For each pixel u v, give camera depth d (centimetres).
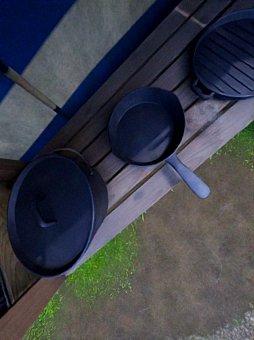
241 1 31.2
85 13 36.8
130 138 34.0
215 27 31.3
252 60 28.2
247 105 27.8
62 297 60.6
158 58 35.4
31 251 24.5
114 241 57.2
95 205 21.6
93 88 59.3
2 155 49.3
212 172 50.0
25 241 25.3
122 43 51.9
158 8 50.5
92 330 54.8
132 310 51.4
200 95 28.9
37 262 23.9
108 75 59.9
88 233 21.7
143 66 36.4
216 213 47.8
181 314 46.7
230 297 43.5
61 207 23.8
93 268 58.3
